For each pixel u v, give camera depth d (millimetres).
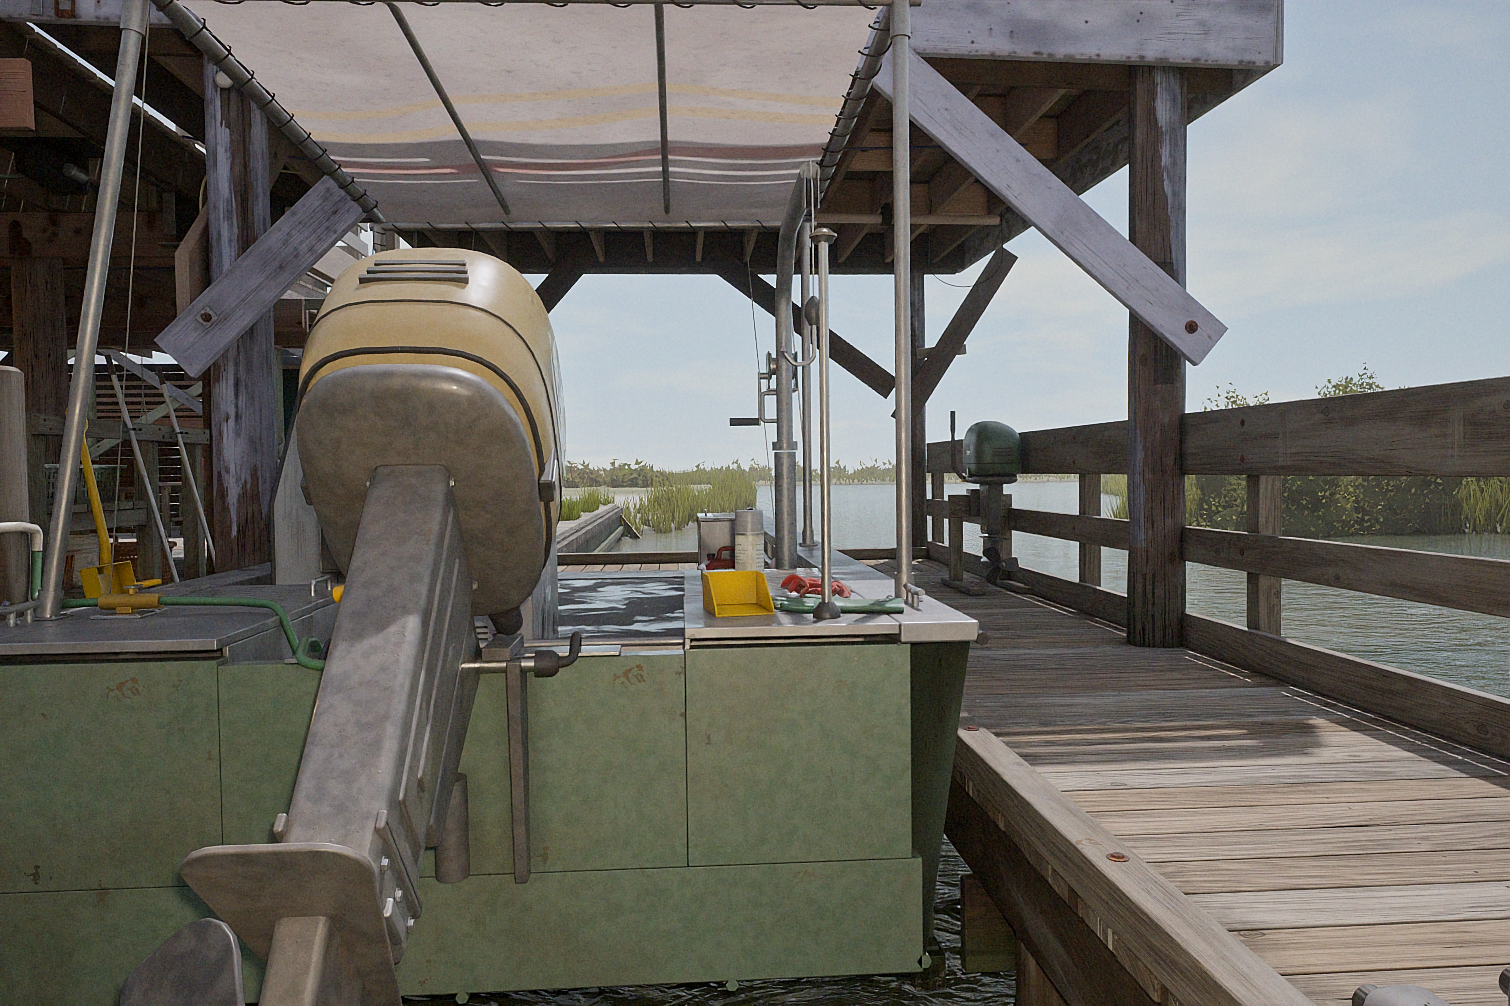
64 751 1874
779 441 3385
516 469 1657
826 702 1969
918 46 4048
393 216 3815
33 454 4585
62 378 5870
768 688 1961
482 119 2975
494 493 1674
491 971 1942
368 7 2302
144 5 2149
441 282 1660
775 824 1970
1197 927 1474
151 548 5614
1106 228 4074
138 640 1879
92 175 5135
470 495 1674
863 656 1971
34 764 1872
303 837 1223
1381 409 3056
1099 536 5123
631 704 1944
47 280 5793
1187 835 2096
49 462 5805
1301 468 3453
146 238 5750
